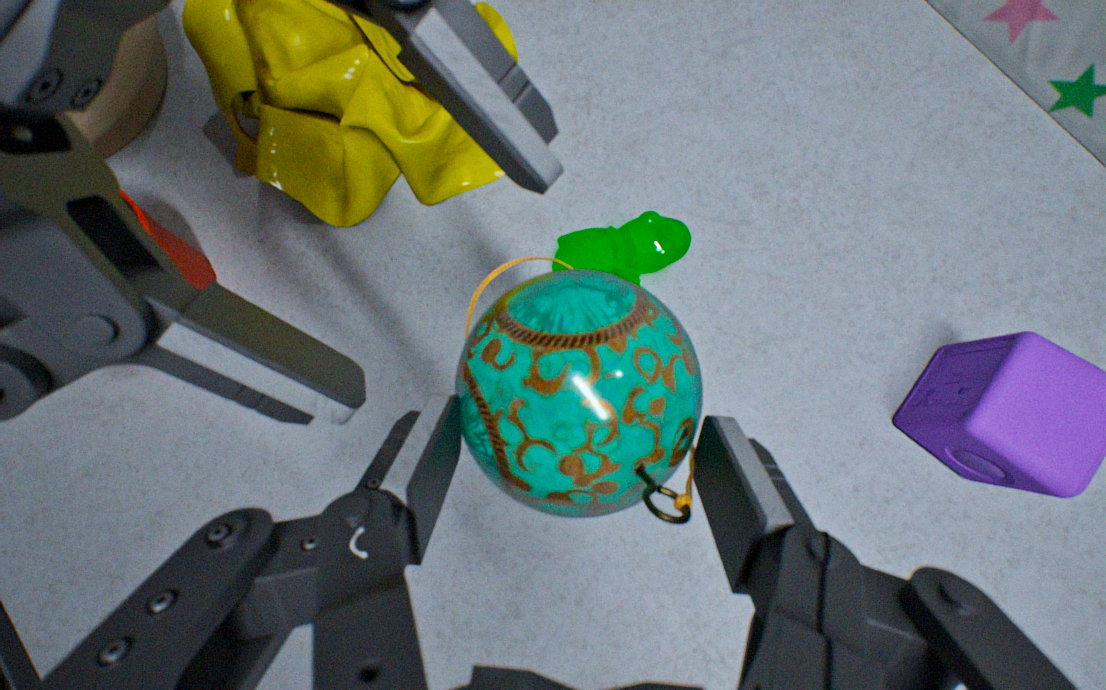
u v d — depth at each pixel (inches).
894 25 14.97
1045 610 12.38
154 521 14.14
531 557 13.34
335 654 2.04
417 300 14.63
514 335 4.26
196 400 14.60
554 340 4.07
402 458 3.59
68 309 2.69
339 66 12.93
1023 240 13.77
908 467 13.08
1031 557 12.57
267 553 2.83
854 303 13.80
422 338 14.44
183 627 2.29
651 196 14.65
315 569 2.84
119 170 15.91
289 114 13.75
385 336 14.52
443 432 4.07
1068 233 13.72
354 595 2.49
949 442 11.64
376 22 3.37
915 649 2.68
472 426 4.48
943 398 11.84
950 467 13.01
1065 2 12.43
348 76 13.03
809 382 13.56
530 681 2.23
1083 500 12.69
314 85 13.15
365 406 14.25
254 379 3.32
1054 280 13.56
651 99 15.11
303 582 2.86
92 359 3.00
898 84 14.68
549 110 3.53
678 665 12.72
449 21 3.02
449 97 3.34
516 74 3.32
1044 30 13.13
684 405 4.30
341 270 14.92
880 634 2.74
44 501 14.43
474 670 2.26
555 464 4.04
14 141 2.95
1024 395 10.37
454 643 13.14
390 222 15.05
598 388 3.92
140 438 14.53
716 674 12.63
